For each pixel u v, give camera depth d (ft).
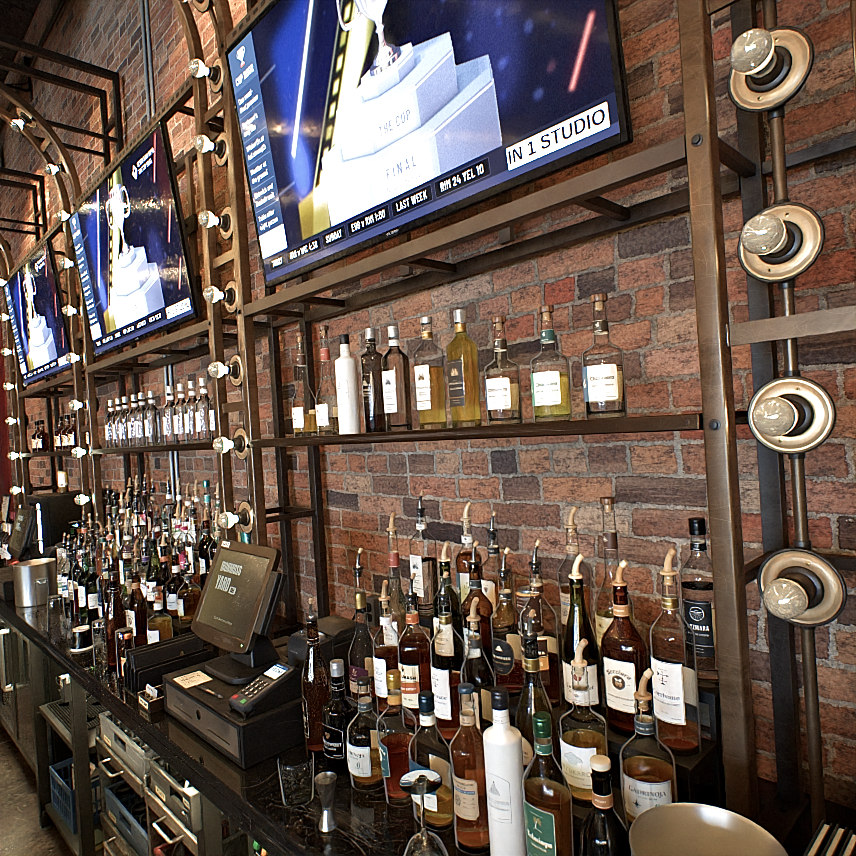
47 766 10.054
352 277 5.796
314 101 5.863
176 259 8.488
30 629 9.408
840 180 3.890
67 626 9.246
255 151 6.699
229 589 6.112
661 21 4.652
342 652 5.619
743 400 4.365
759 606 4.355
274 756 5.105
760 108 3.360
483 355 6.070
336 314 7.553
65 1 15.073
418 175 5.091
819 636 4.096
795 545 3.387
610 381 4.187
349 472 7.738
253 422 7.348
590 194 4.025
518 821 3.598
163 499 12.165
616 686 4.008
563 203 4.161
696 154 3.471
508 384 4.833
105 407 14.443
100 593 8.979
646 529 4.935
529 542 5.776
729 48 4.319
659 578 4.877
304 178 6.172
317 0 5.595
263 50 6.292
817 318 3.149
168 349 10.895
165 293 8.923
